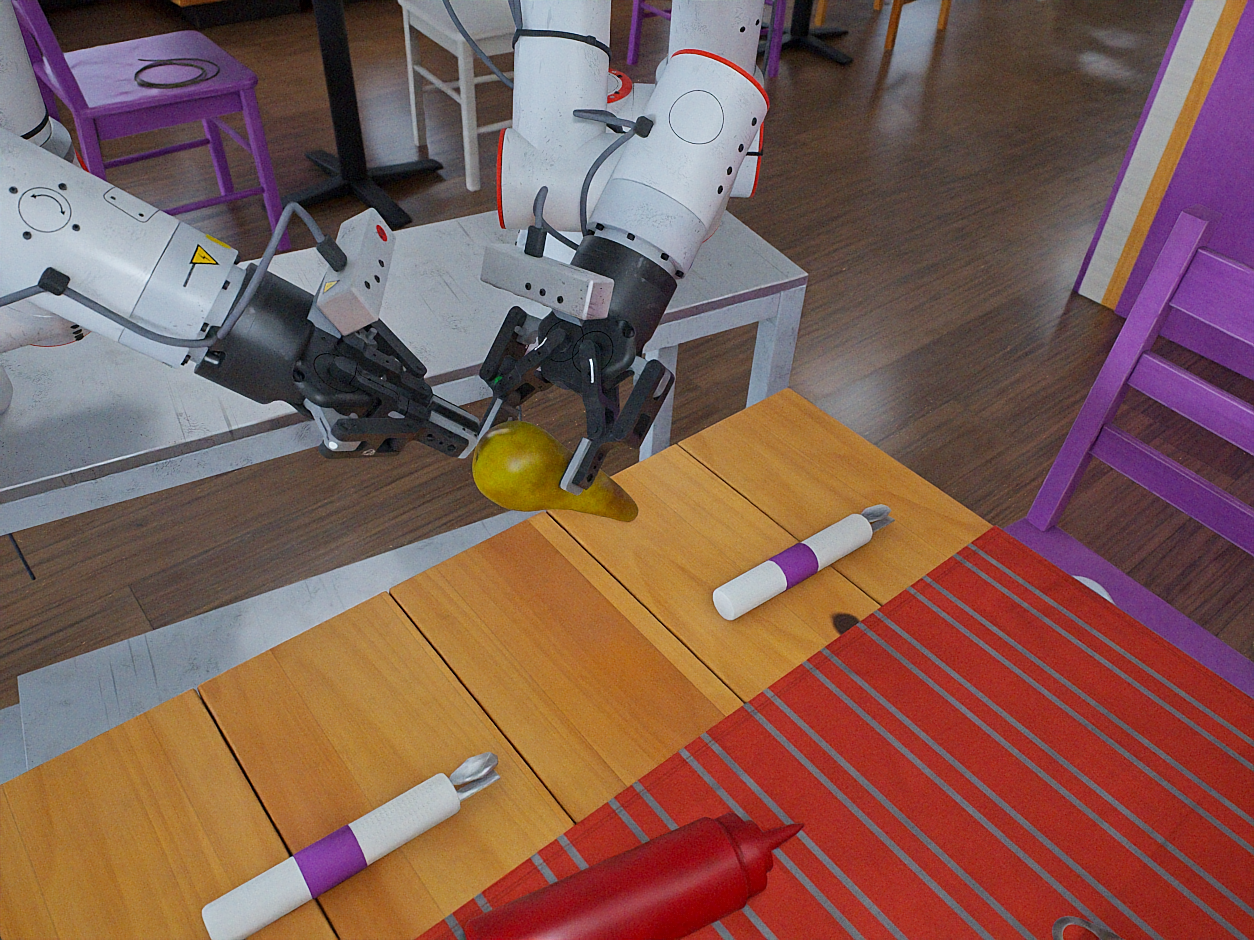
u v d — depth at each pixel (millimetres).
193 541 1809
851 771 663
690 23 950
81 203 516
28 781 633
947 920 590
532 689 704
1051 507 1248
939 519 856
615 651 732
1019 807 649
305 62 3674
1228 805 656
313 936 568
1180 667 743
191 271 540
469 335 1057
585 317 596
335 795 635
